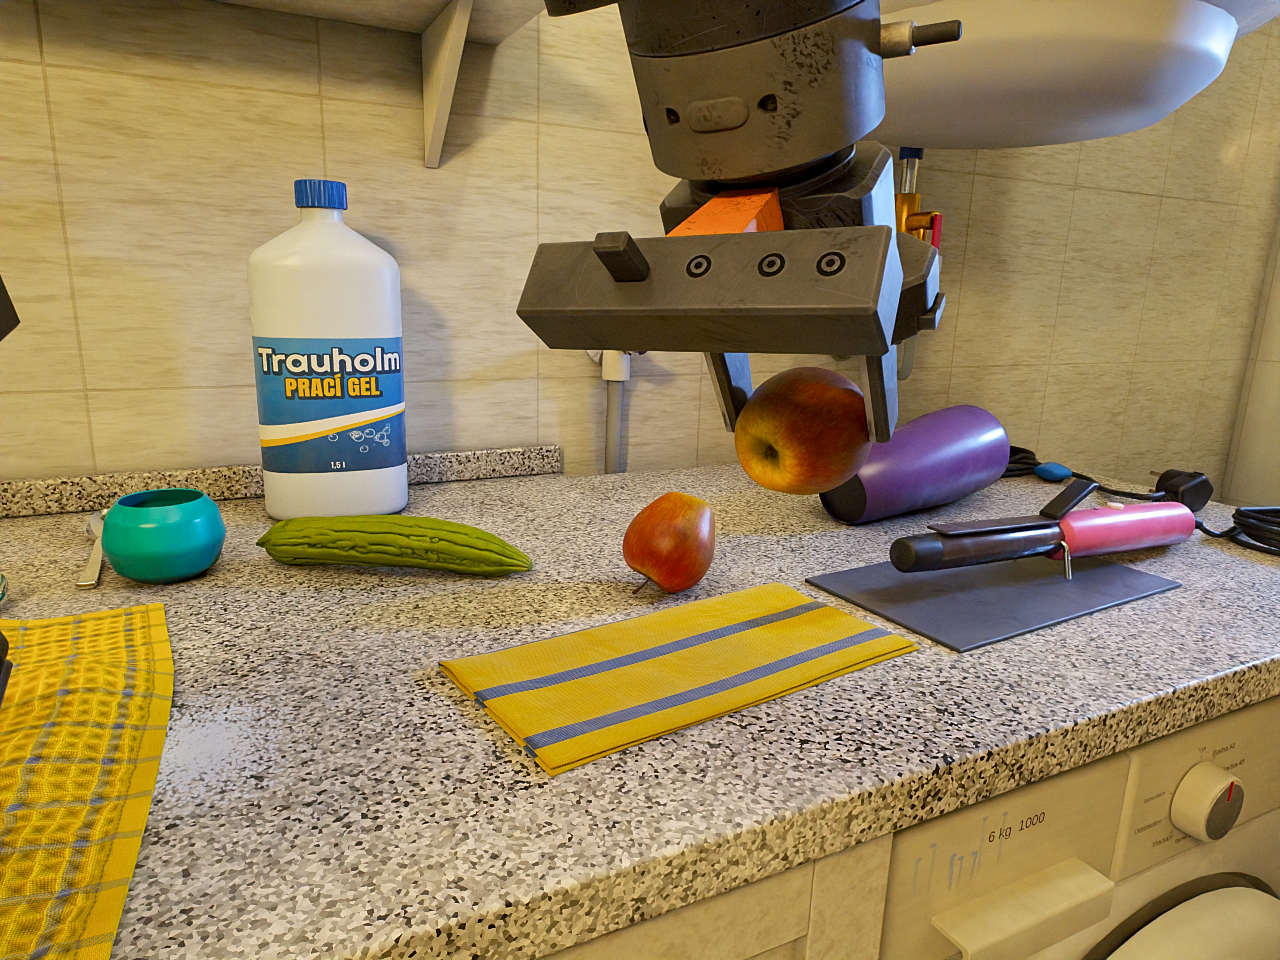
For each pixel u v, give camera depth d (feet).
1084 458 4.265
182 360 2.338
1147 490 2.881
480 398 2.752
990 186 3.559
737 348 0.875
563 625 1.612
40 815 0.980
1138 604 1.808
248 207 2.327
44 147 2.095
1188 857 1.897
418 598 1.727
